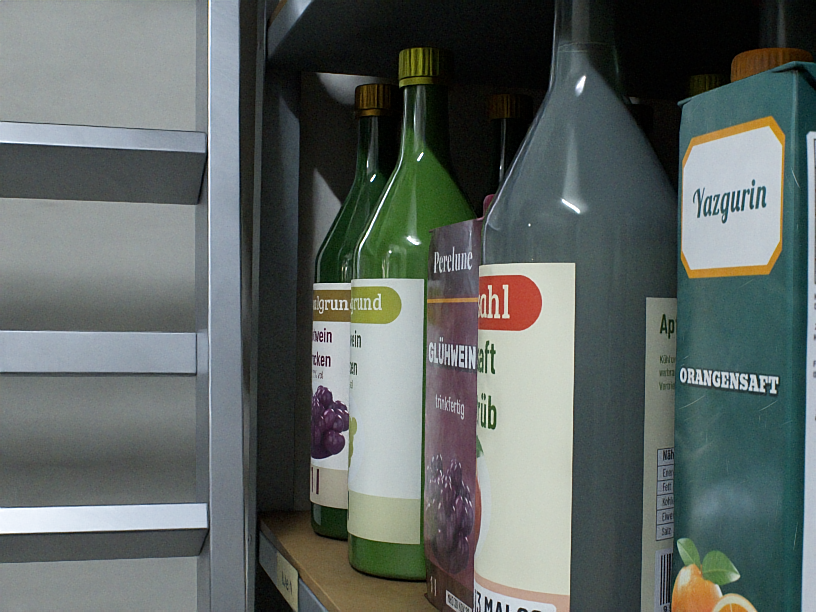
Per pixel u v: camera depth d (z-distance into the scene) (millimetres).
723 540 349
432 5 658
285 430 842
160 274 853
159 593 851
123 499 844
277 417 840
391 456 620
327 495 733
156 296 852
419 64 647
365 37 737
